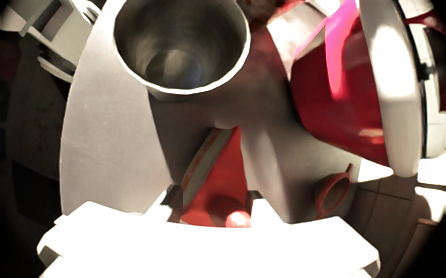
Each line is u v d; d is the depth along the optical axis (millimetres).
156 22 102
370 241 195
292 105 212
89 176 128
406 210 148
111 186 136
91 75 132
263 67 198
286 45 214
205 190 103
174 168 159
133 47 92
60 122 716
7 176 472
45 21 170
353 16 86
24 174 561
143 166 149
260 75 196
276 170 200
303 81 163
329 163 241
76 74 126
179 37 135
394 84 61
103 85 137
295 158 212
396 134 67
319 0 348
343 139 134
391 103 66
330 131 147
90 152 130
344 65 101
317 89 142
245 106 187
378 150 93
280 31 211
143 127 150
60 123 716
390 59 59
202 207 100
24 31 110
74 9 199
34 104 632
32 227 515
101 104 136
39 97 650
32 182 588
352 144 124
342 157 257
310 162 223
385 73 65
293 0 115
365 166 282
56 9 181
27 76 597
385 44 60
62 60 243
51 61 228
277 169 201
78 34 249
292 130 210
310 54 149
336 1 292
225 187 107
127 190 142
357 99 96
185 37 135
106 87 138
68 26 210
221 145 118
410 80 51
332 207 206
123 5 61
